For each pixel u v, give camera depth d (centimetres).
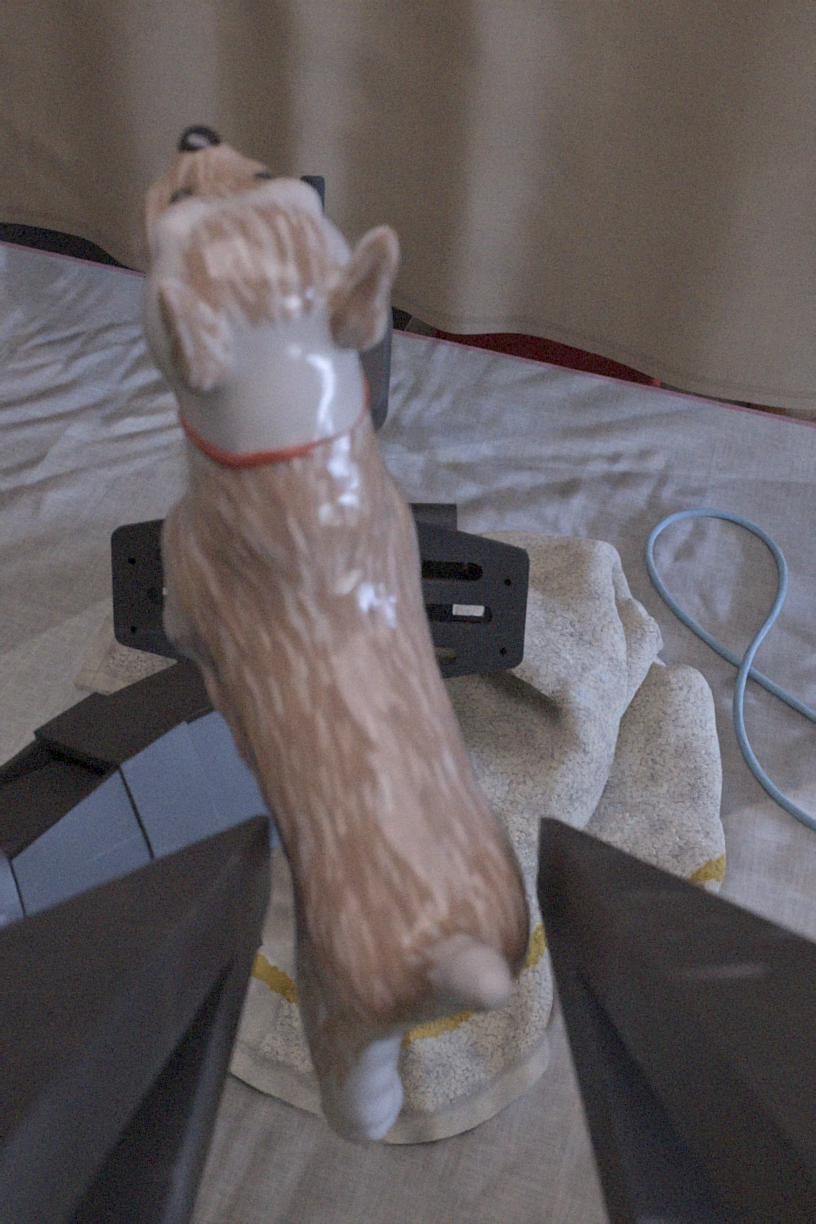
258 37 76.6
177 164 13.6
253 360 12.4
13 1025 8.5
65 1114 8.0
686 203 74.1
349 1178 46.1
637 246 77.6
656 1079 9.8
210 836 13.2
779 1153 7.3
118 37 77.5
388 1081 14.6
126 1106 9.3
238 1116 47.5
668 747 57.4
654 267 77.6
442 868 12.9
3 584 66.3
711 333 77.9
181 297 11.4
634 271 78.6
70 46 81.2
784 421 79.1
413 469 74.3
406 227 82.0
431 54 74.0
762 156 70.4
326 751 13.2
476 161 76.3
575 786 51.7
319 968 13.2
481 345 92.8
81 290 85.9
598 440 77.0
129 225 85.9
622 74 71.8
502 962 11.4
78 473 72.7
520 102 74.0
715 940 10.2
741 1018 8.8
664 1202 10.7
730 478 75.0
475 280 81.6
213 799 31.9
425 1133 46.7
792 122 68.7
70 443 74.6
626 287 79.5
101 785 29.5
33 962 9.6
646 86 71.7
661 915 10.9
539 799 51.3
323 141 79.1
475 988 11.2
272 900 52.9
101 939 10.2
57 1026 8.5
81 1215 10.6
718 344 78.2
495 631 45.3
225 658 14.0
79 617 64.9
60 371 79.4
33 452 73.8
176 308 11.4
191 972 11.0
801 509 73.3
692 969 9.7
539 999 49.6
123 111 80.6
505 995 11.2
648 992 10.0
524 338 91.5
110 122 81.7
